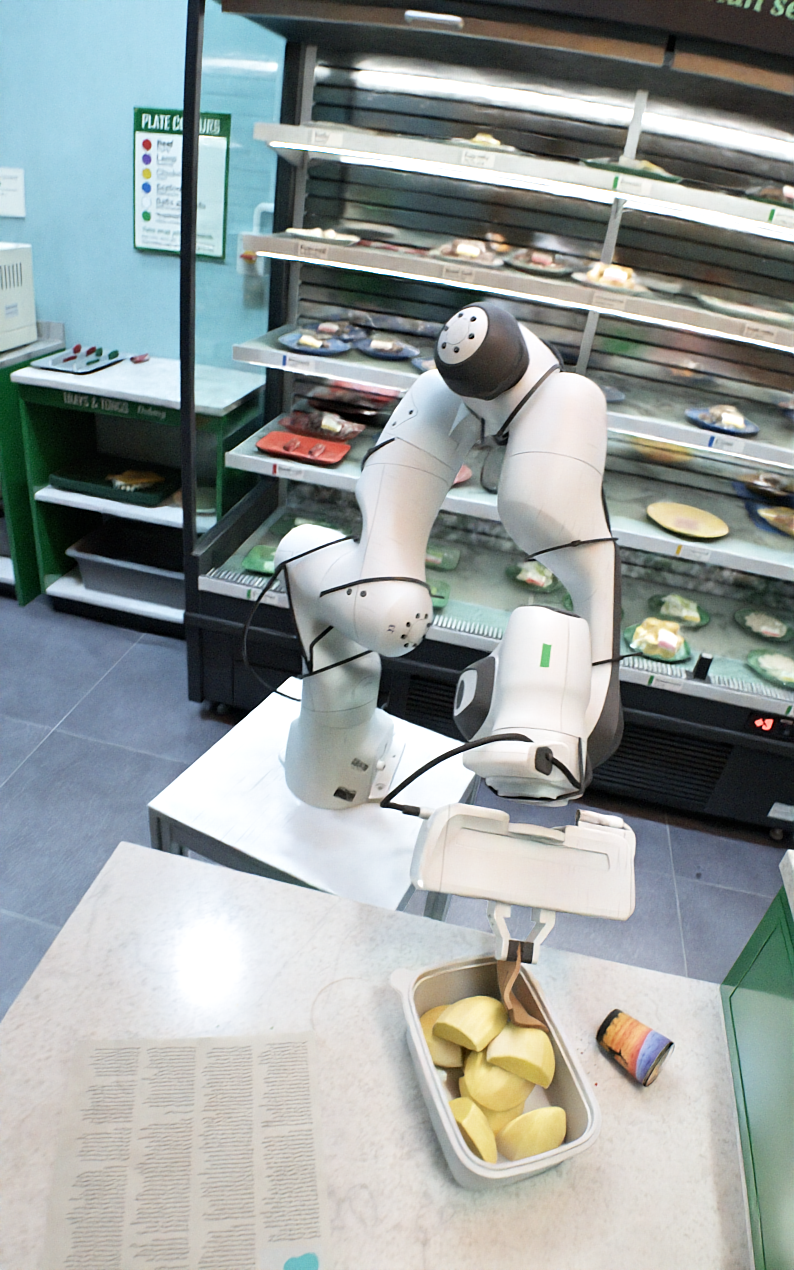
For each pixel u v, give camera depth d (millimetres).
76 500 2389
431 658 1995
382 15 1323
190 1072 616
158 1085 602
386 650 919
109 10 1992
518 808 2140
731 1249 542
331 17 1337
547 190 1943
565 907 640
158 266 2368
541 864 646
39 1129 555
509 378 800
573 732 662
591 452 780
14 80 2130
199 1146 565
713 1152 611
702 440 1788
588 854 661
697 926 1862
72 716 2207
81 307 2480
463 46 1606
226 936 736
